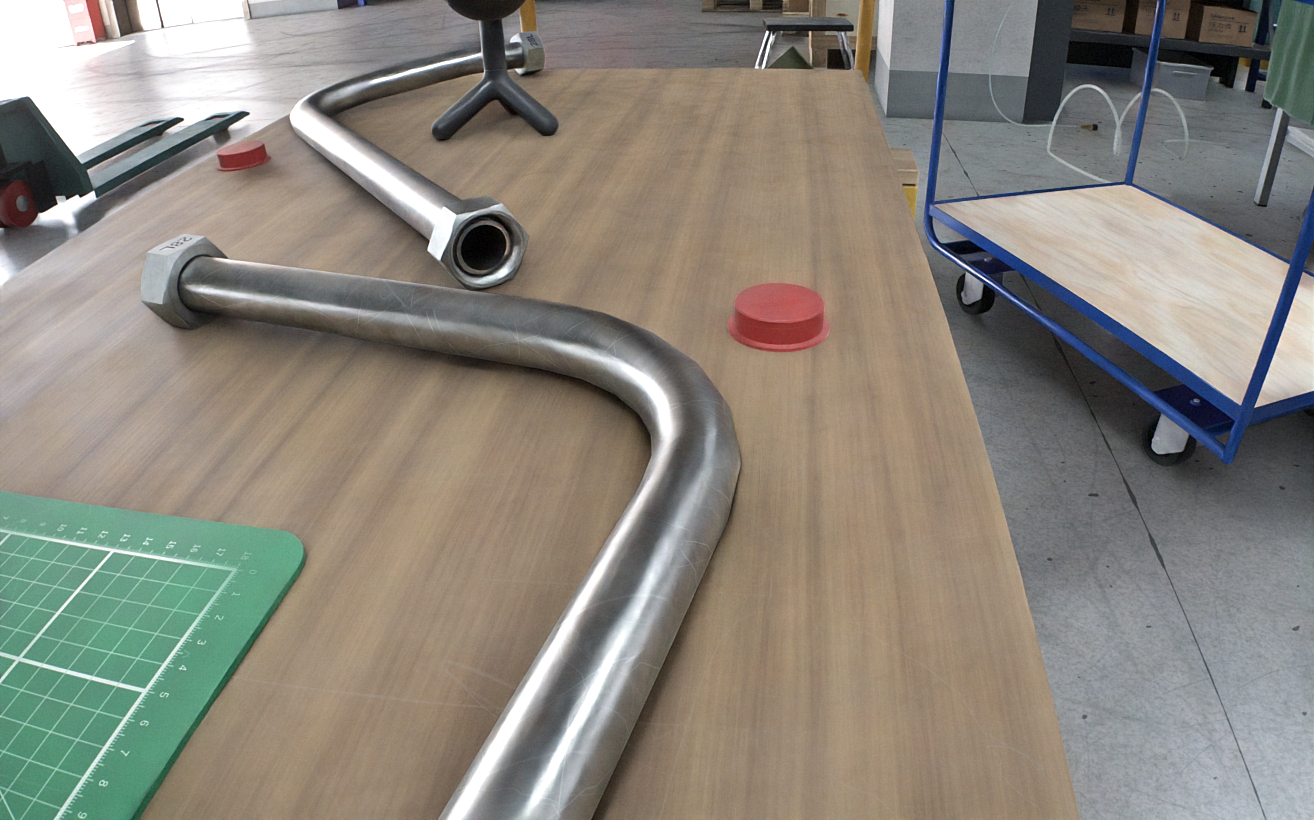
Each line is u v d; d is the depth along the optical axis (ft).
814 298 1.219
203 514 0.910
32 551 0.841
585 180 1.828
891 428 1.018
